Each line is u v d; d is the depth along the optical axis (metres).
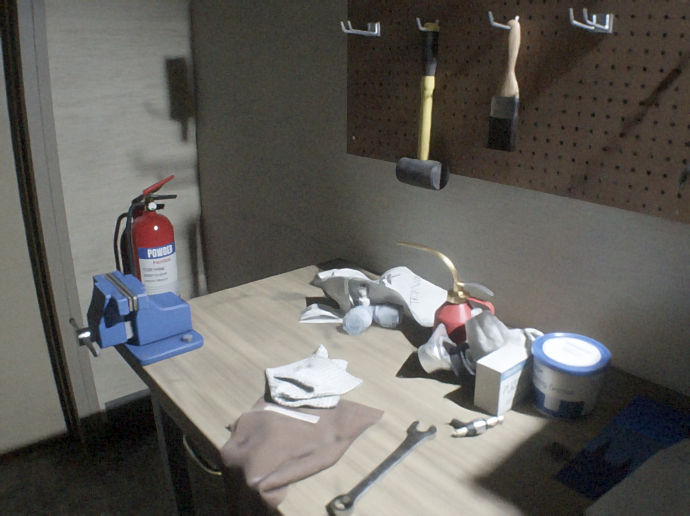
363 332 1.038
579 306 0.940
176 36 1.799
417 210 1.198
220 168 1.855
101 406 1.943
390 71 1.141
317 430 0.736
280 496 0.622
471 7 0.955
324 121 1.379
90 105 1.672
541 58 0.875
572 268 0.937
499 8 0.913
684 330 0.800
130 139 1.788
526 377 0.807
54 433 1.966
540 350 0.784
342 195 1.384
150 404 2.080
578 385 0.737
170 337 0.980
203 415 0.782
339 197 1.395
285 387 0.816
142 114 1.793
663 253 0.807
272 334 1.028
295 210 1.558
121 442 2.012
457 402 0.817
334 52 1.298
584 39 0.810
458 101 1.024
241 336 1.019
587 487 0.630
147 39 1.737
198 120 1.915
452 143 1.057
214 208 1.949
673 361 0.822
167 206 1.937
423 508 0.612
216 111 1.800
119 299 0.868
